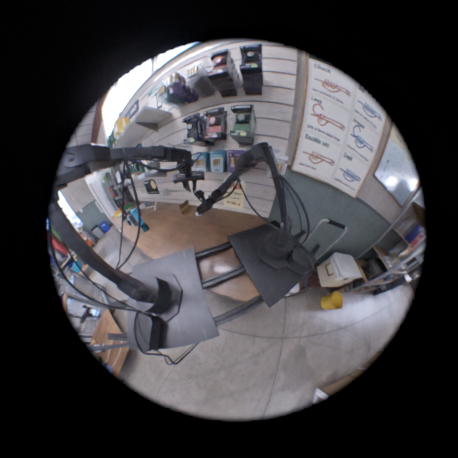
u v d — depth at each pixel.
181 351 0.370
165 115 0.224
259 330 0.639
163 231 0.509
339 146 0.197
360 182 0.237
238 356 0.416
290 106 0.162
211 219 0.625
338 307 0.522
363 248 0.503
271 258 0.365
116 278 0.079
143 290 0.131
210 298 0.907
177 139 0.382
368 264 0.414
